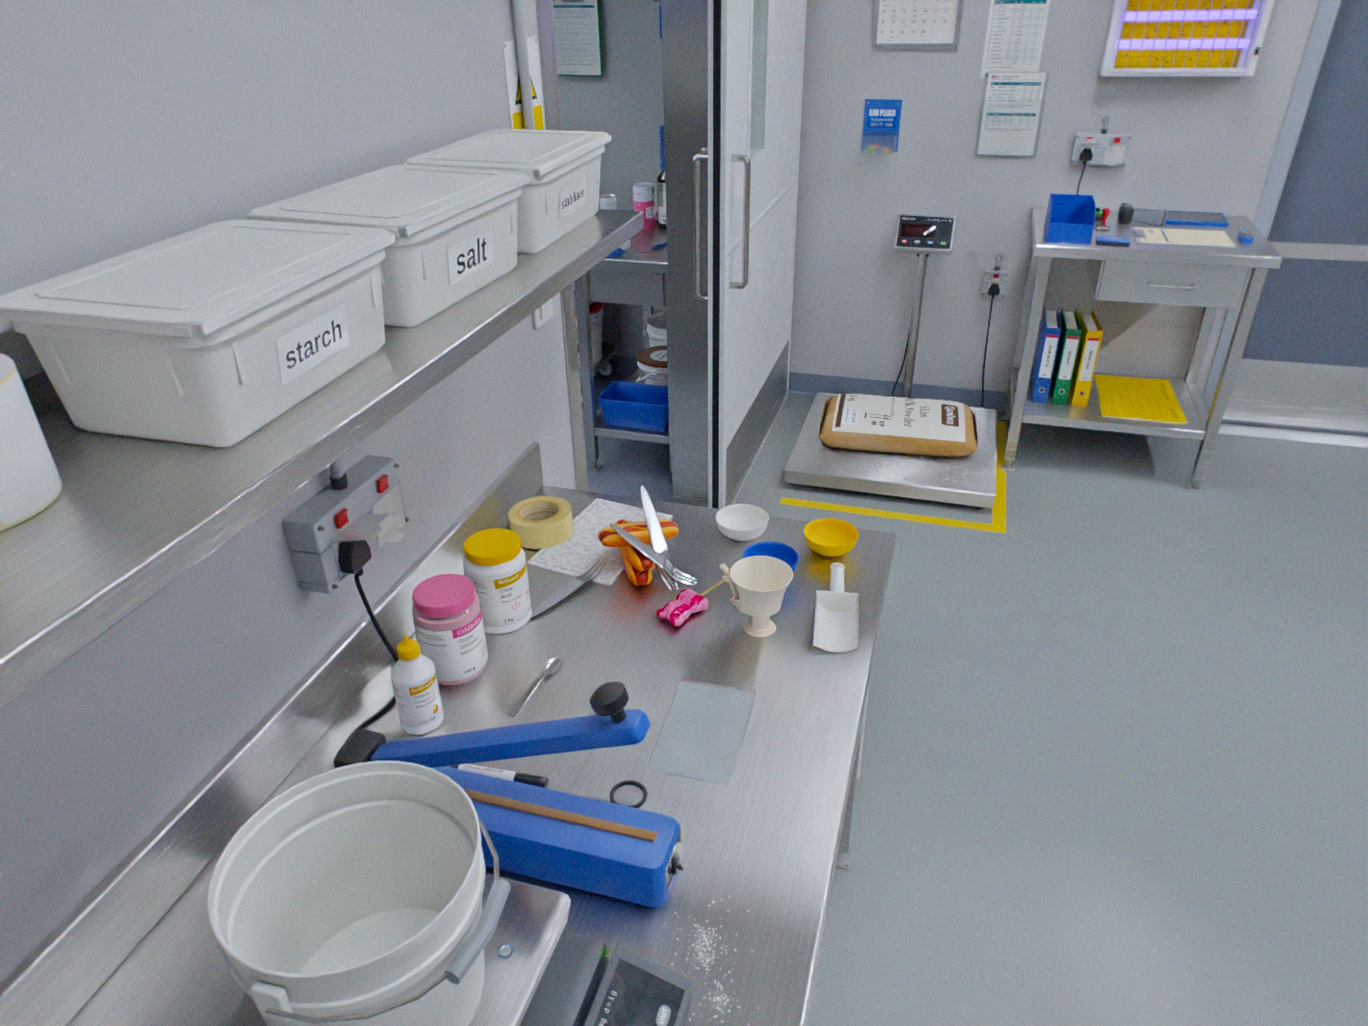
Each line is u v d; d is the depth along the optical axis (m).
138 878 1.064
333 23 1.216
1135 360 4.096
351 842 0.930
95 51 0.905
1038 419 3.752
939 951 2.022
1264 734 2.568
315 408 0.907
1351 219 3.723
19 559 0.683
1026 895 2.139
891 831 2.296
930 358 4.345
